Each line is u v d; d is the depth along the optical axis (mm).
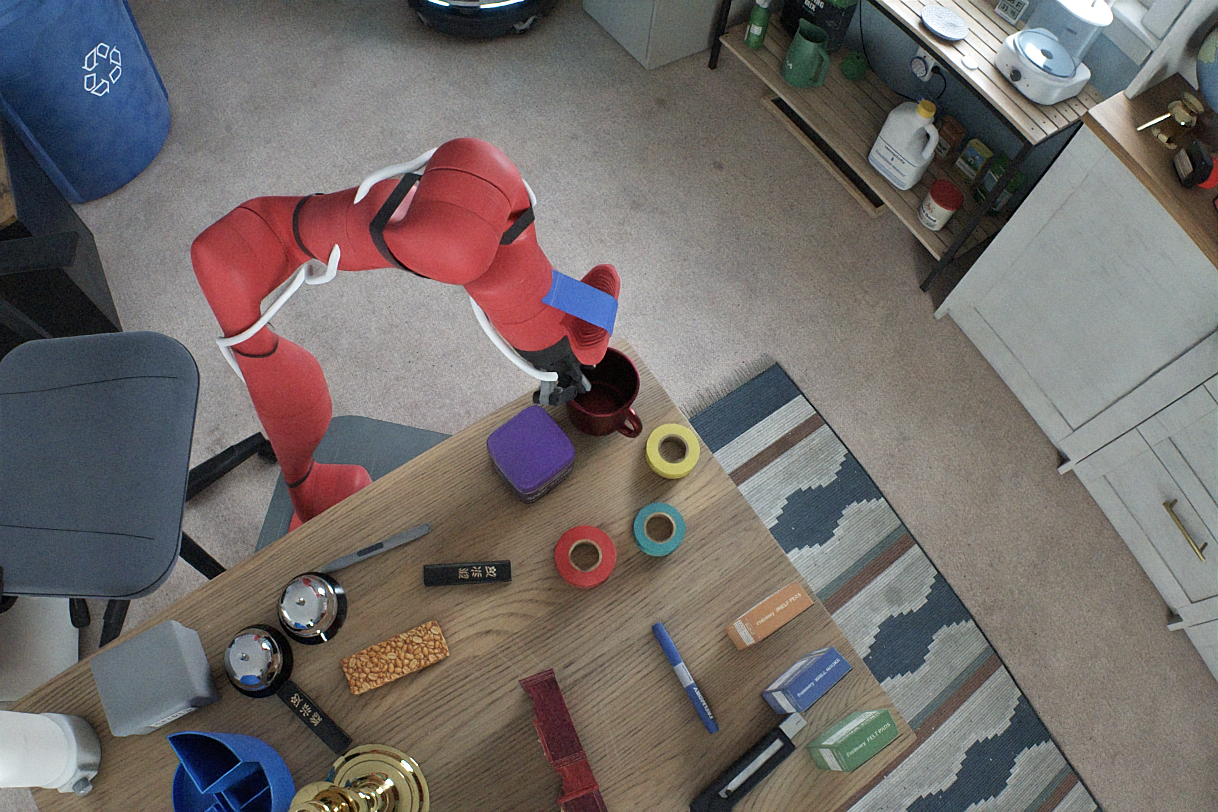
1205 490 1353
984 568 1667
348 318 1802
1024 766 1482
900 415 1808
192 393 1249
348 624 810
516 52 2211
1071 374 1585
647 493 896
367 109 2081
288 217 667
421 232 484
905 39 1980
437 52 2194
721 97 2191
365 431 1371
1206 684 1575
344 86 2116
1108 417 1529
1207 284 1151
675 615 842
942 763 1480
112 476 1129
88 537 1081
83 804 694
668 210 1997
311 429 851
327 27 2226
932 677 1555
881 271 1976
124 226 1873
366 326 1797
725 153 2097
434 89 2126
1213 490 1340
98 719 735
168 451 1181
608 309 641
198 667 742
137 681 697
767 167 2089
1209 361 1219
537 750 774
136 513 1116
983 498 1737
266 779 727
